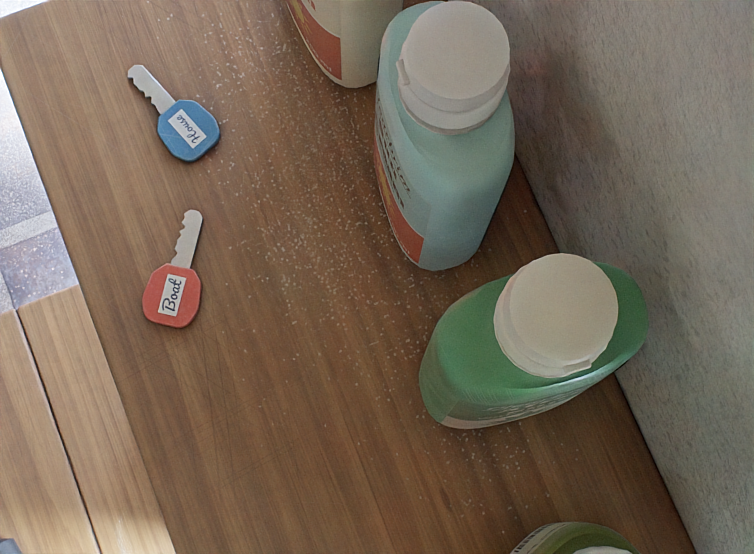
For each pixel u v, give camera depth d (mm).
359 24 469
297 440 511
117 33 549
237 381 516
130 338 520
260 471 508
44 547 912
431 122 386
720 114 316
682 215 370
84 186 534
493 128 400
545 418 513
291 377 516
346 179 534
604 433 511
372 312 522
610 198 432
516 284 354
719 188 335
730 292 356
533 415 513
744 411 384
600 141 419
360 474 508
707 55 310
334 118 540
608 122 403
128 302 523
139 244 528
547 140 482
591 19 382
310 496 506
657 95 353
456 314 388
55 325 947
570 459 509
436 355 399
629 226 423
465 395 396
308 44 529
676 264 392
